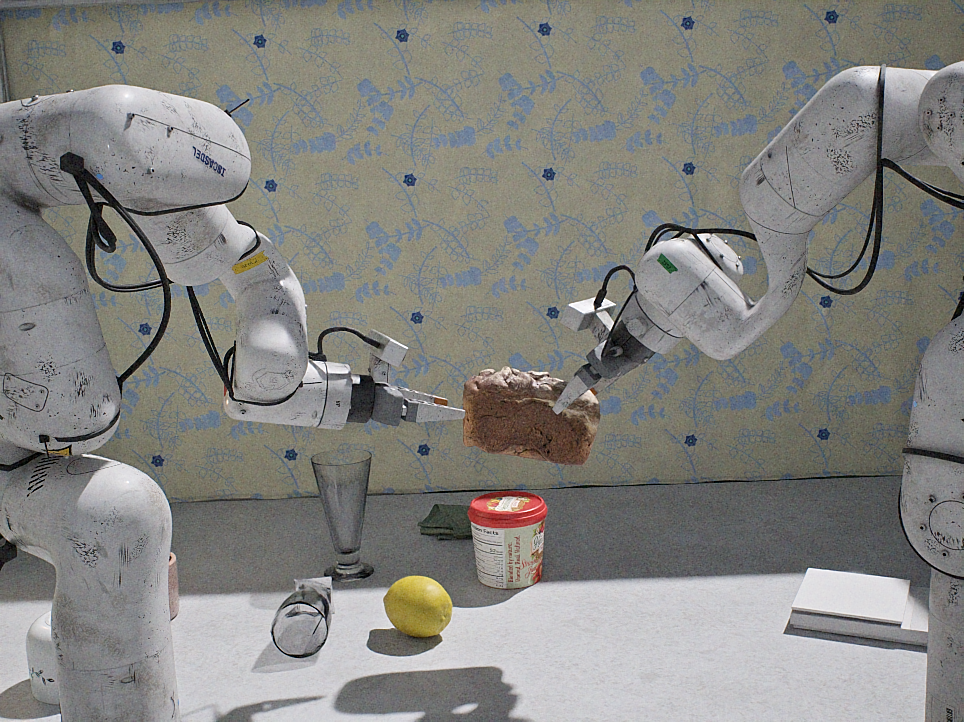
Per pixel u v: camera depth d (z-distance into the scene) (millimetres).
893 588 1372
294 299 1139
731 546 1628
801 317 1909
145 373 1925
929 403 780
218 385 1940
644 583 1498
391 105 1847
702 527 1718
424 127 1854
